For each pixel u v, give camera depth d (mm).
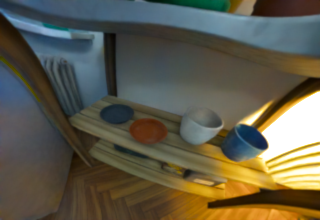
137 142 401
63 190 519
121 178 672
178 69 486
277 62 120
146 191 631
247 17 67
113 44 454
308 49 68
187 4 97
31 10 113
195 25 80
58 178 497
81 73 670
